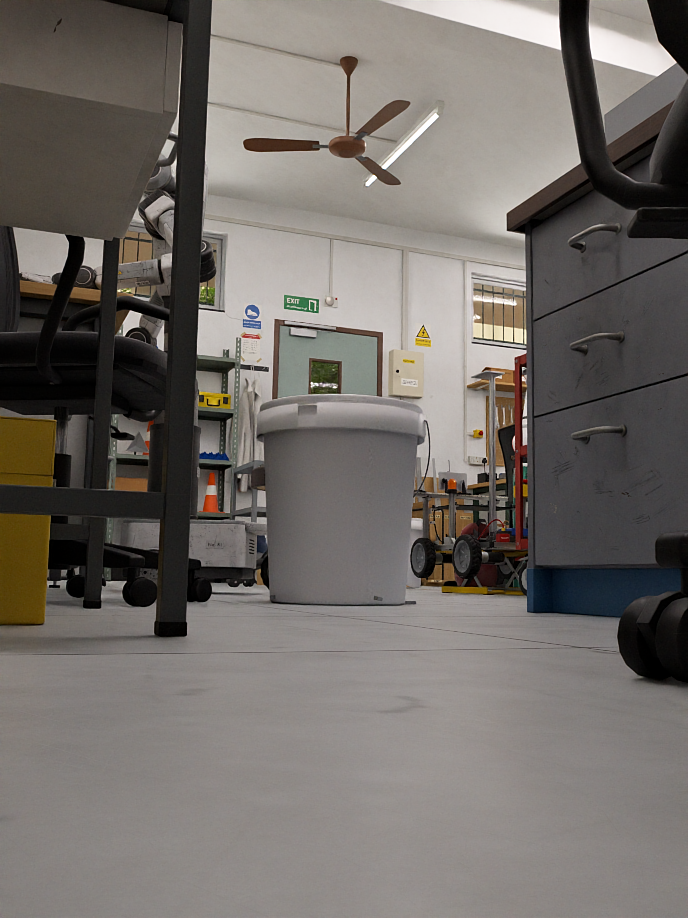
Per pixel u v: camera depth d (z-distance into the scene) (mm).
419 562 3889
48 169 1192
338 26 4980
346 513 1881
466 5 4453
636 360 1439
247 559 2783
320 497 1887
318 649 736
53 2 1011
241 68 5415
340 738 331
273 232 7401
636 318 1445
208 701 422
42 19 1004
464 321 7952
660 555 562
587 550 1524
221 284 7249
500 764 289
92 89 1016
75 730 336
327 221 7591
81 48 1017
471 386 7846
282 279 7382
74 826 209
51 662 586
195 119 921
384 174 5605
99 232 1412
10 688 452
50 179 1223
